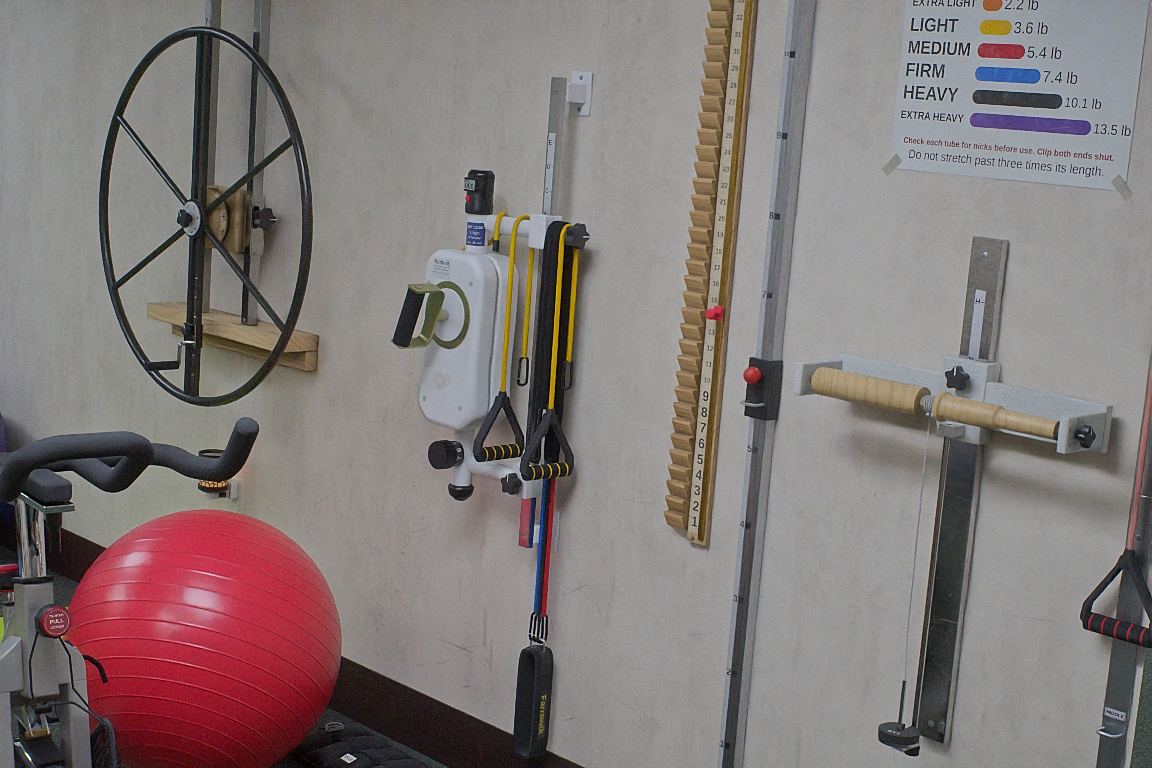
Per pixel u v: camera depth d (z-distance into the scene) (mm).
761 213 3303
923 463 3080
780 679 3347
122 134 4931
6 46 5383
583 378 3675
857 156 3137
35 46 5253
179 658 3559
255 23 4280
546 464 3632
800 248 3242
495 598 3923
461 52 3880
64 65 5137
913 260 3066
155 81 4789
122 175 4946
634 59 3509
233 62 4515
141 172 4872
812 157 3208
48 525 2752
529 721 3814
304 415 4398
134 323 4954
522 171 3766
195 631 3571
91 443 2609
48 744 2855
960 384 2928
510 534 3873
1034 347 2907
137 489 5004
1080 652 2885
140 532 3762
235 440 2715
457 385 3707
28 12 5270
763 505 3330
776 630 3346
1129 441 2796
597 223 3615
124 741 3635
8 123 5407
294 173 4358
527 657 3771
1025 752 2972
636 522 3593
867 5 3099
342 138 4209
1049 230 2873
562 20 3647
